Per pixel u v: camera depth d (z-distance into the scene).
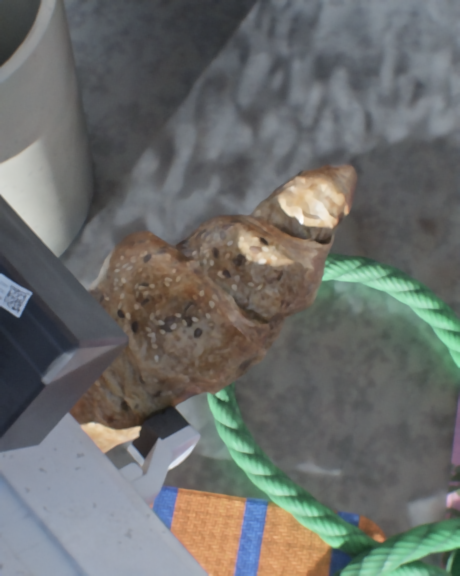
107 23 0.775
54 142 0.645
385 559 0.620
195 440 0.572
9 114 0.600
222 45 0.767
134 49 0.768
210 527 0.656
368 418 0.677
